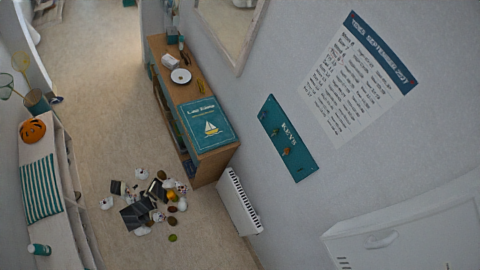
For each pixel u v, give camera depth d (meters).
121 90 2.111
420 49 0.339
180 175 1.872
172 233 1.635
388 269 0.441
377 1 0.380
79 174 1.635
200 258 1.596
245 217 1.326
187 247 1.613
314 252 0.910
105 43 2.359
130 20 2.650
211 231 1.717
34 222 0.989
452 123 0.319
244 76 0.988
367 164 0.559
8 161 0.991
